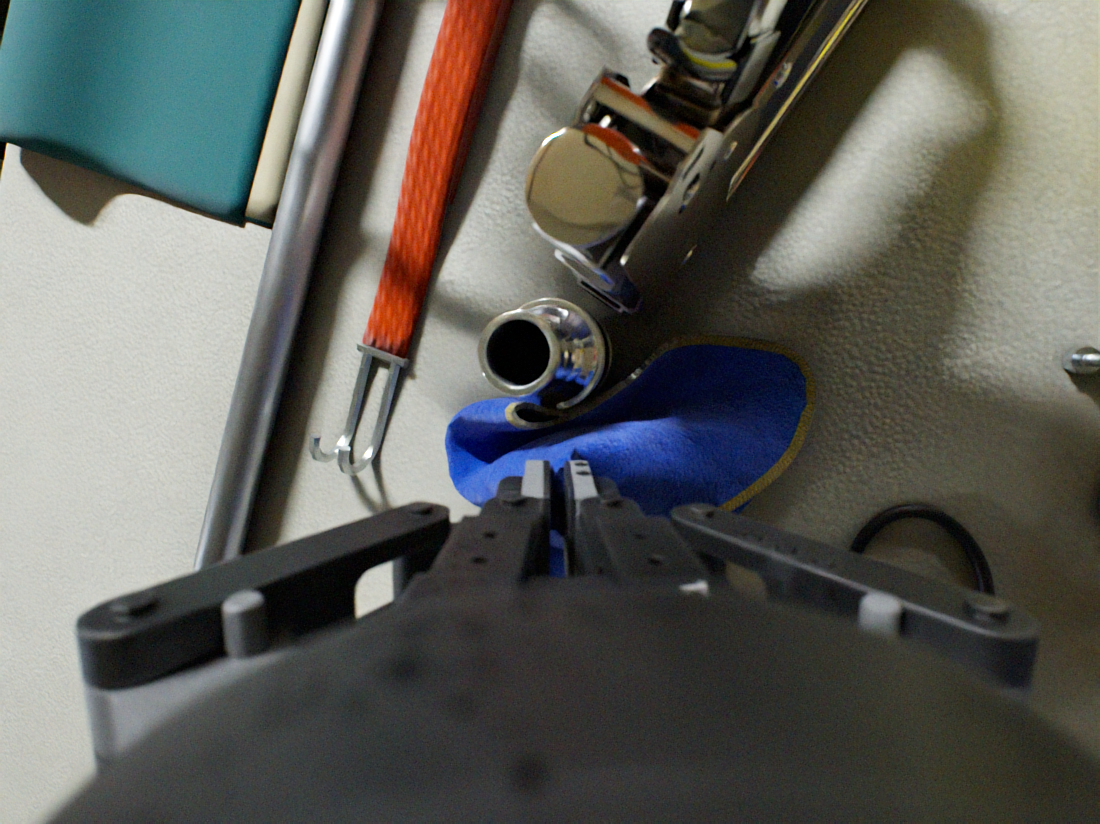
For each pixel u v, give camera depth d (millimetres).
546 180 115
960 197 207
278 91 274
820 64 200
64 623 340
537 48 242
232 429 270
